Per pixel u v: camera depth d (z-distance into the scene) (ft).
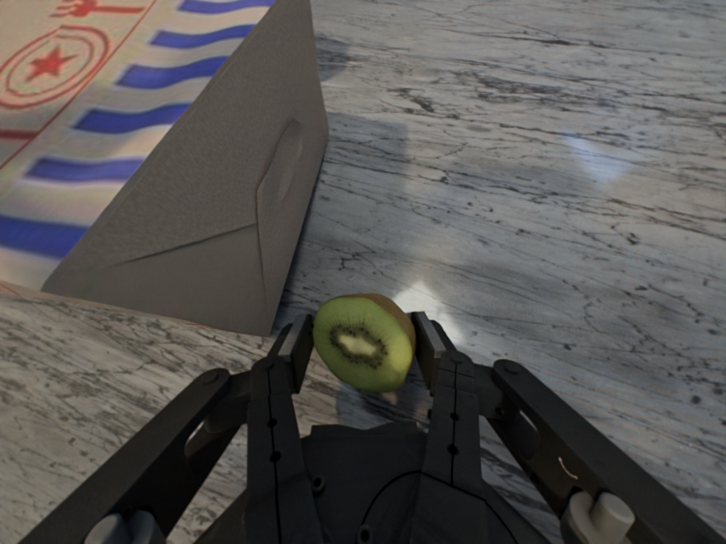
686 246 0.471
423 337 0.351
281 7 0.295
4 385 0.548
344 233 0.544
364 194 0.559
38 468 0.503
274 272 0.393
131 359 0.532
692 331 0.441
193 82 0.222
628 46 0.572
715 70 0.539
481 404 0.277
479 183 0.538
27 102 0.263
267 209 0.343
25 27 0.317
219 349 0.518
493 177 0.537
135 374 0.524
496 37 0.612
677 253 0.470
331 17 0.679
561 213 0.507
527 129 0.553
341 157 0.584
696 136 0.513
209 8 0.302
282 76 0.326
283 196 0.382
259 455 0.171
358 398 0.472
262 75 0.285
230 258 0.287
